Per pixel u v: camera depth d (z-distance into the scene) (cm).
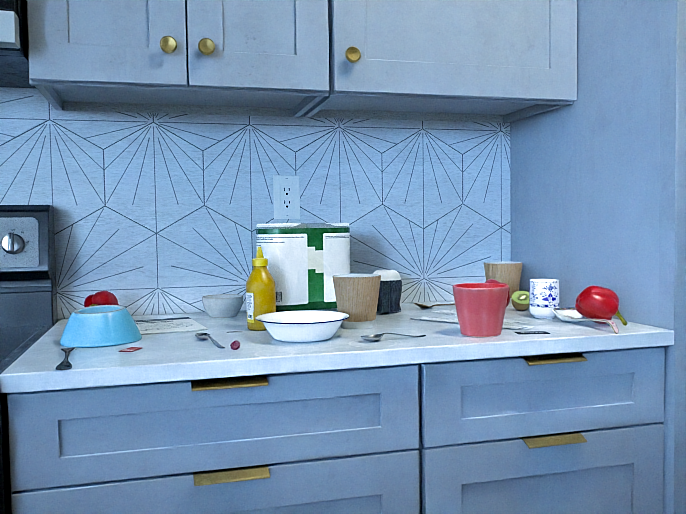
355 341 125.2
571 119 163.7
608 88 150.0
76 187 162.6
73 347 116.0
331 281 153.4
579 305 140.5
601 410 131.2
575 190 163.0
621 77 145.7
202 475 110.8
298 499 116.0
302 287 149.7
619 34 146.0
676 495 134.3
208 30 137.3
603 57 151.4
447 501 123.4
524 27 156.5
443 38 151.4
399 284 165.1
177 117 168.1
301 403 116.1
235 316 163.2
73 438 106.6
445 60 151.8
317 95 147.3
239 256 173.6
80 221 163.2
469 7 152.7
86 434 107.1
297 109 169.8
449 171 187.8
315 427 116.9
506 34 155.4
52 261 156.4
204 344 124.5
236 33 139.5
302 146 176.6
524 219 186.1
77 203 162.9
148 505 109.5
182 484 110.7
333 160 179.0
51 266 154.8
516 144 189.2
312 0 142.6
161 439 110.2
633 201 143.1
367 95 149.0
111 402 107.2
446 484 123.2
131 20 134.0
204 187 170.6
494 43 154.7
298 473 115.8
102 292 154.0
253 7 140.1
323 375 116.2
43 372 102.6
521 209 187.5
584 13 157.7
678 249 131.8
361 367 115.9
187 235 170.0
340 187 179.8
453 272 189.4
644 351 133.1
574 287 164.4
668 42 131.6
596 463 131.4
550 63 158.0
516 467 126.8
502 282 178.8
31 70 129.1
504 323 143.3
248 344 123.8
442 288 188.9
